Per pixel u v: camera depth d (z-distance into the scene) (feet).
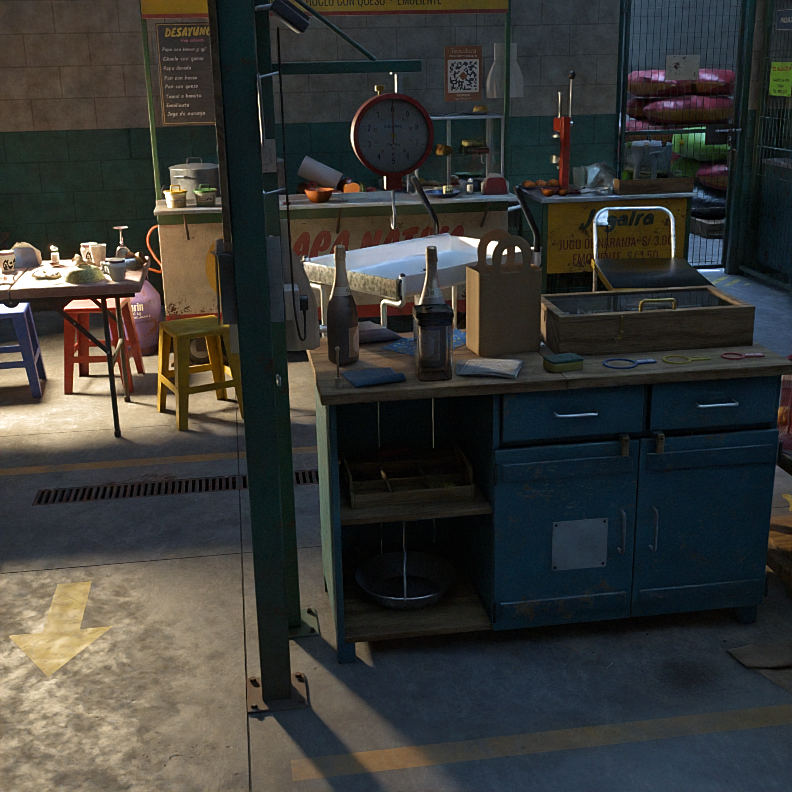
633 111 36.643
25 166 22.919
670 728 8.863
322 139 23.695
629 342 9.894
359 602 10.394
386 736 8.835
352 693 9.437
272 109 8.979
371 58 9.051
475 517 10.349
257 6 8.550
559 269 19.987
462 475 10.127
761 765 8.386
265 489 8.706
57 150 22.919
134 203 23.497
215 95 7.003
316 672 9.767
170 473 14.484
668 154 20.316
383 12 17.954
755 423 9.751
